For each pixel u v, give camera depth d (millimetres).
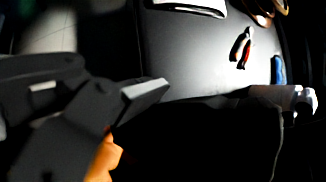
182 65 291
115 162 286
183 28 290
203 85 297
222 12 264
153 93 54
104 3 749
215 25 300
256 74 321
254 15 299
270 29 330
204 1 245
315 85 842
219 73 303
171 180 298
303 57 386
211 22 299
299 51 375
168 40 287
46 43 698
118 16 766
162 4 269
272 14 259
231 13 306
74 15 723
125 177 797
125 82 53
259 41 321
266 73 327
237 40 309
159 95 68
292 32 372
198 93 297
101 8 749
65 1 699
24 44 647
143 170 811
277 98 190
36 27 665
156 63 286
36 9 642
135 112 56
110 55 770
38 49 686
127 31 777
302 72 379
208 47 298
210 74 299
